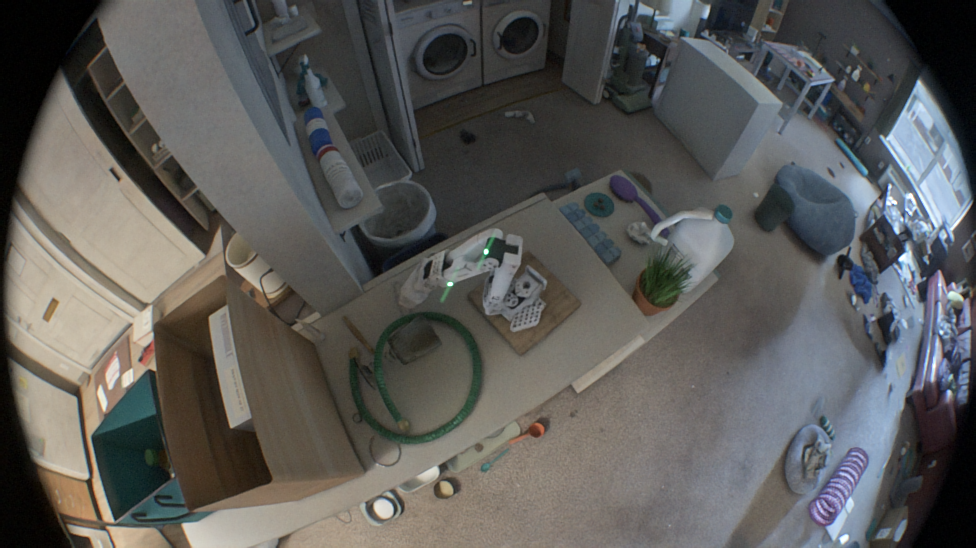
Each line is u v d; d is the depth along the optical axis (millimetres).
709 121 1940
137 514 287
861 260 1908
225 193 376
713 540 1220
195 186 1702
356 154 1975
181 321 432
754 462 1373
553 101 2445
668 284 793
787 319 1703
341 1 1165
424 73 2100
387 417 664
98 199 956
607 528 1307
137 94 180
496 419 665
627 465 1429
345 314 754
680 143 2293
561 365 708
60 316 986
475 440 648
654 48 2114
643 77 2414
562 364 709
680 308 863
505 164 2147
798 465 1225
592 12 1803
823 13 1783
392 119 1908
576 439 1490
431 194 2050
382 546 1273
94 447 304
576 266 800
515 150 2202
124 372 1519
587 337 731
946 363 910
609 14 1706
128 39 118
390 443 643
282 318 877
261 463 543
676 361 1627
